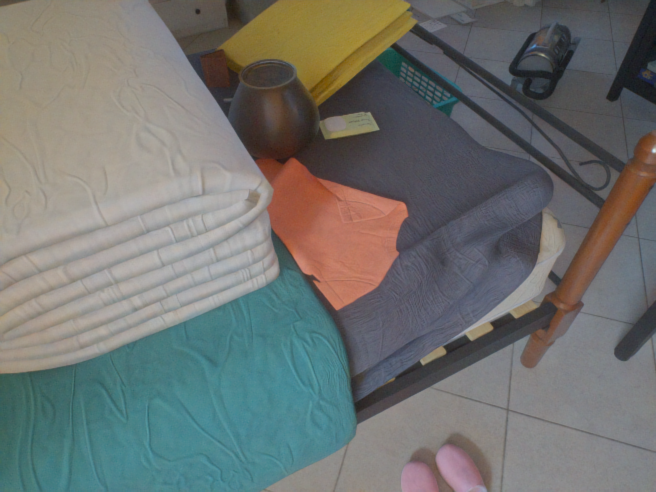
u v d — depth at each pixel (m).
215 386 0.860
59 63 1.006
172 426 0.830
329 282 1.032
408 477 1.324
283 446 0.968
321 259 1.072
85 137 0.823
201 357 0.896
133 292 0.838
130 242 0.770
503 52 3.019
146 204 0.728
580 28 3.204
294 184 1.240
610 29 3.180
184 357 0.900
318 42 1.478
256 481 0.984
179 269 0.856
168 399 0.842
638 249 1.908
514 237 1.094
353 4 1.529
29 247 0.688
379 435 1.454
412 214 1.166
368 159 1.316
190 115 0.882
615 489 1.333
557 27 2.655
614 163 1.019
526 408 1.494
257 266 0.953
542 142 2.391
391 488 1.354
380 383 1.038
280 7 1.663
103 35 1.088
